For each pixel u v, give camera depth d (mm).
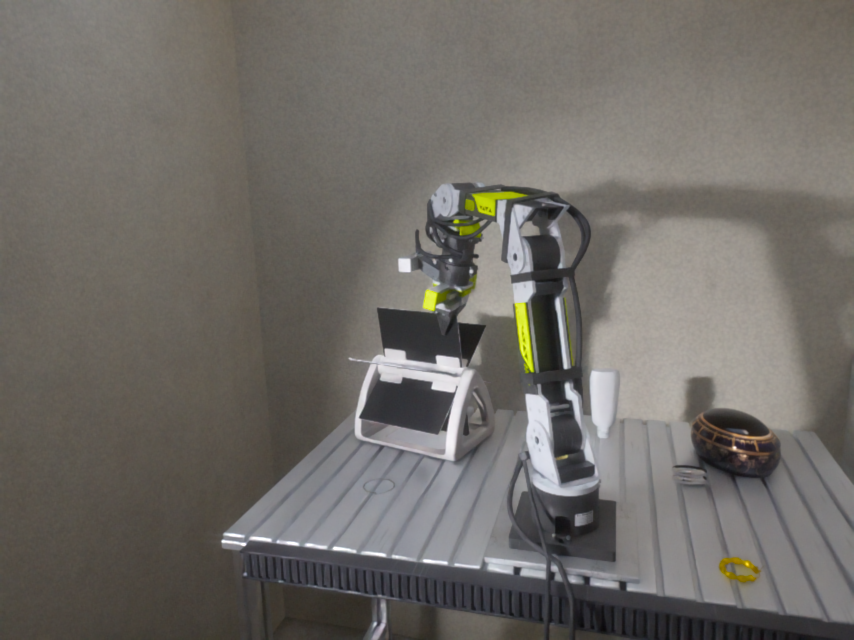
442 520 1031
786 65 1365
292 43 1635
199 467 1580
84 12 1216
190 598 1565
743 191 1434
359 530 1009
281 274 1779
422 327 1275
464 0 1505
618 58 1445
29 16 1107
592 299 1569
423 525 1017
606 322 1571
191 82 1513
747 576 864
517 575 907
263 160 1723
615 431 1346
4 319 1073
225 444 1681
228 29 1648
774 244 1440
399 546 963
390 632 1673
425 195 1625
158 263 1419
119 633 1346
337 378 1800
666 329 1538
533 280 930
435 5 1525
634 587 856
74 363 1210
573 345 1605
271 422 1888
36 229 1126
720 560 909
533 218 1007
